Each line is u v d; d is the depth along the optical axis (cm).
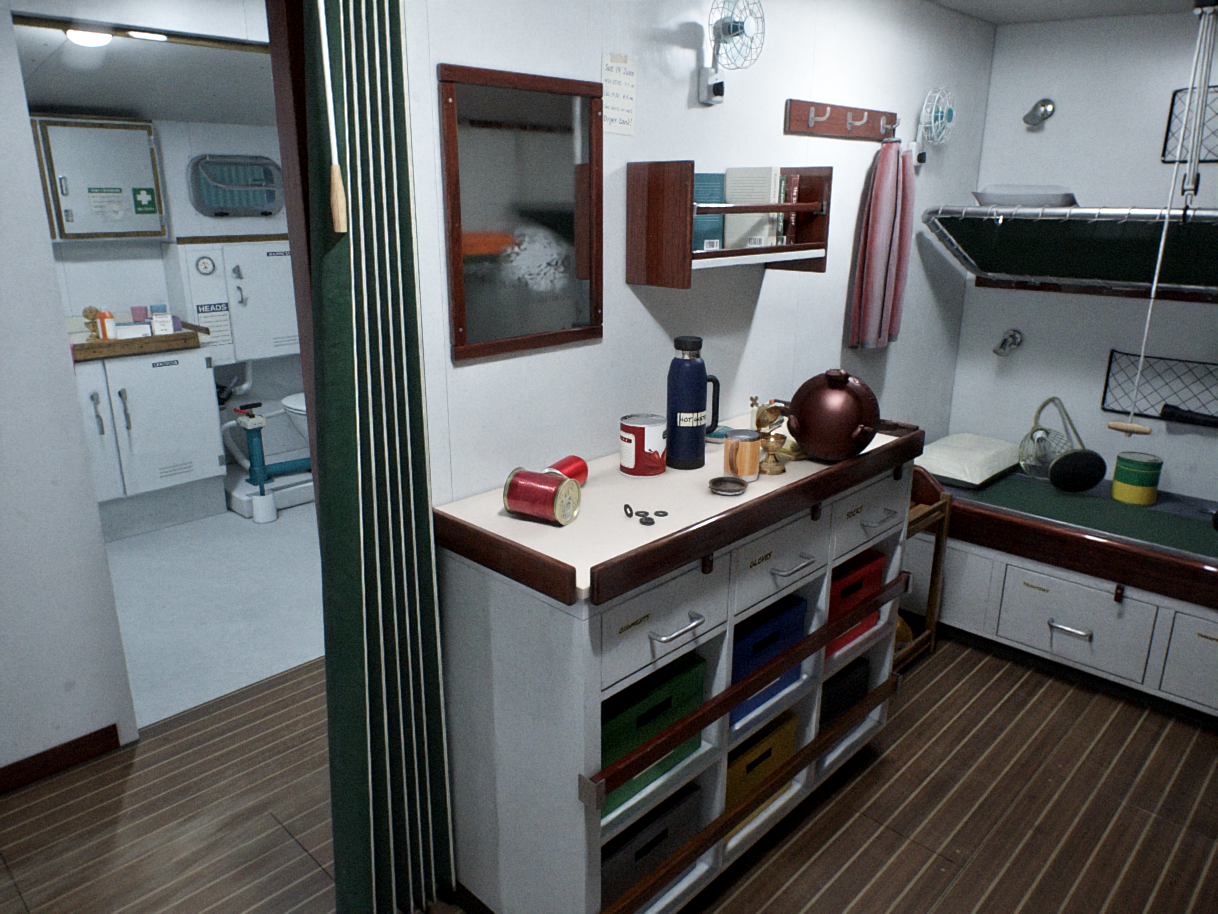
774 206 199.0
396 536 152.5
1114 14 274.6
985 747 237.5
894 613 223.8
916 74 268.0
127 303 403.9
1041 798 217.4
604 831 152.0
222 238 408.6
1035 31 292.8
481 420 171.5
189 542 377.2
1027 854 199.0
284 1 127.9
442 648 167.2
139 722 248.8
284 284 433.2
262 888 189.3
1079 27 283.6
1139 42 273.1
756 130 216.0
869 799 217.1
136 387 365.7
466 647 160.9
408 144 134.6
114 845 201.8
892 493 207.8
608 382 195.7
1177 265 258.8
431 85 148.7
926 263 299.4
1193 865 195.7
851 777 225.3
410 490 150.6
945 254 308.9
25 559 212.3
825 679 202.2
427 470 151.8
